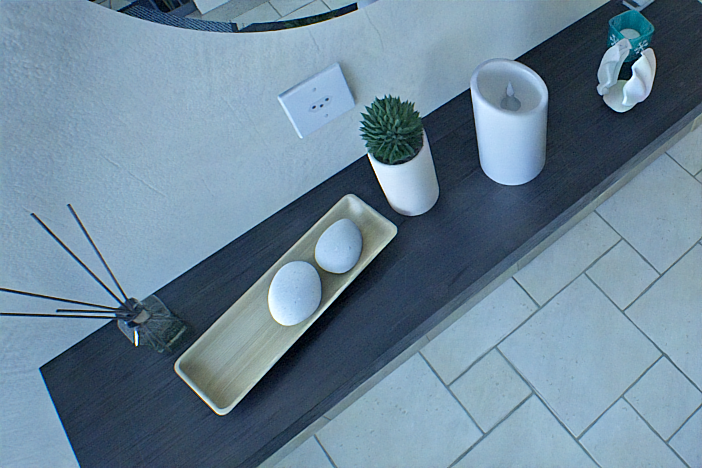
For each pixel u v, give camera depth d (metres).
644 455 1.518
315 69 0.708
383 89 0.821
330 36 0.690
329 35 0.688
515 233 0.829
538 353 1.653
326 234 0.756
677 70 1.007
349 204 0.817
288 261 0.764
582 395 1.596
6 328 0.624
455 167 0.883
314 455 1.479
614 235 1.863
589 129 0.931
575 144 0.915
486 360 1.636
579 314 1.720
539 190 0.868
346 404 1.520
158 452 0.653
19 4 0.437
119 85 0.541
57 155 0.541
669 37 1.048
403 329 0.748
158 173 0.640
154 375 0.699
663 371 1.640
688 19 1.076
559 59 1.008
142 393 0.687
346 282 0.745
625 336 1.690
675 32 1.056
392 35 0.763
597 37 1.040
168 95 0.586
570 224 1.826
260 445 0.664
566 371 1.630
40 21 0.456
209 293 0.759
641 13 1.078
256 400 0.691
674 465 1.508
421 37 0.805
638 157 0.929
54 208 0.574
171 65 0.567
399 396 1.571
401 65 0.814
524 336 1.678
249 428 0.674
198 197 0.707
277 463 1.458
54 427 0.788
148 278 0.734
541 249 1.791
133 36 0.520
